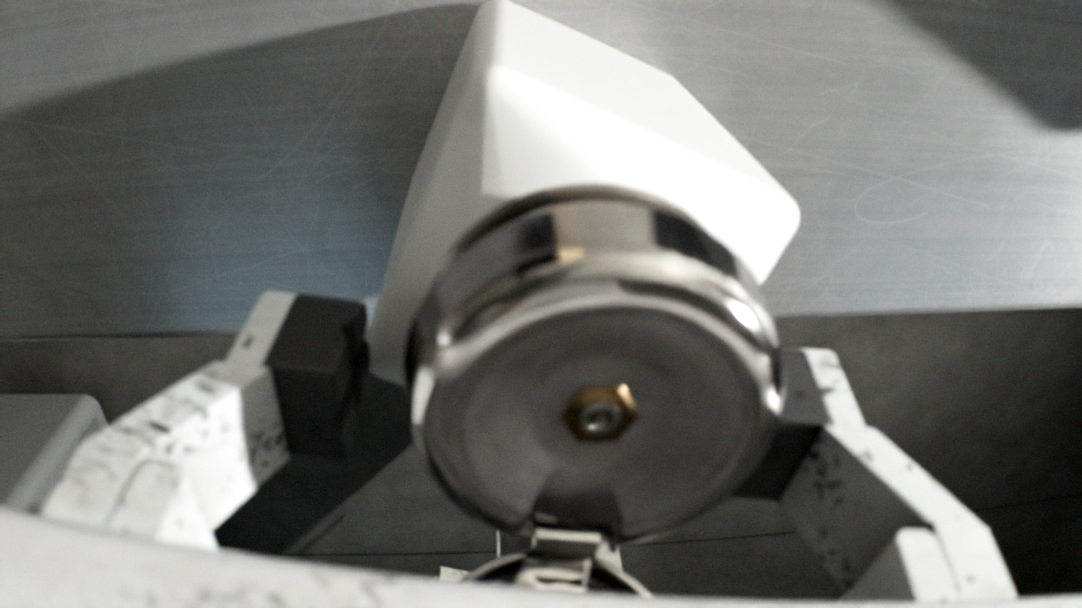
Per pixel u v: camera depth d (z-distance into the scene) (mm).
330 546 1547
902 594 68
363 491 1459
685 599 58
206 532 73
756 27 169
